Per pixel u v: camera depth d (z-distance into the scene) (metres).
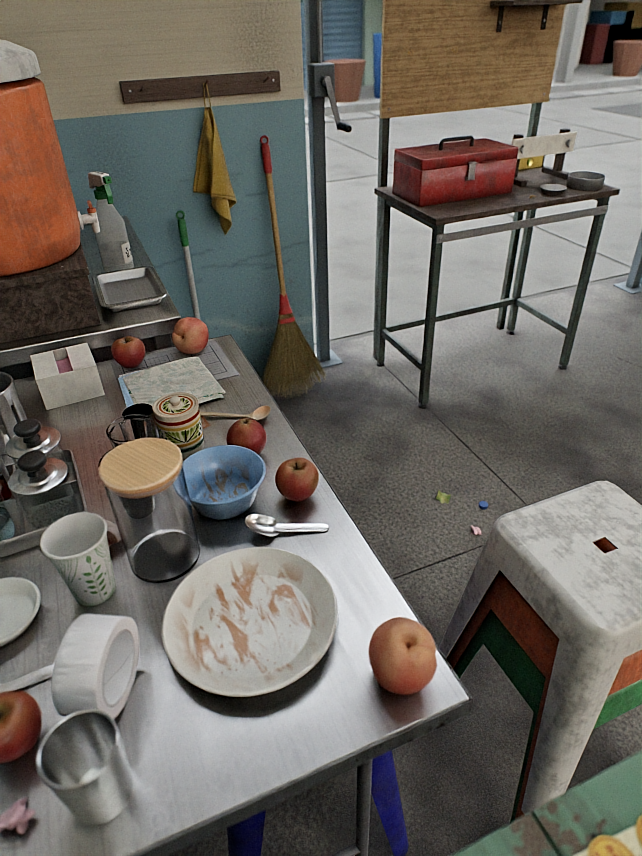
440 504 1.994
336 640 0.742
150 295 1.460
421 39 2.076
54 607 0.792
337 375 2.683
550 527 0.984
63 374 1.153
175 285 2.250
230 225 2.144
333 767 0.626
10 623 0.768
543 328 3.008
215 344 1.376
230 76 1.932
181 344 1.298
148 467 0.743
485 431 2.318
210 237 2.205
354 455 2.216
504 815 1.239
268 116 2.060
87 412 1.166
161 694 0.689
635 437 2.265
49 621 0.774
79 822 0.584
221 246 2.240
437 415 2.412
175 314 1.378
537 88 2.352
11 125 1.090
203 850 1.201
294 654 0.723
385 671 0.649
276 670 0.706
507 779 1.295
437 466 2.154
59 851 0.564
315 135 2.207
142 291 1.481
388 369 2.716
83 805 0.547
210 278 2.290
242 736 0.648
